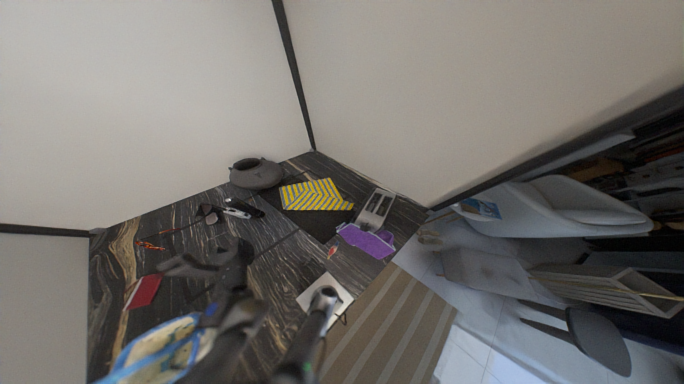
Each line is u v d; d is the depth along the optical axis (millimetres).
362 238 585
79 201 509
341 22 392
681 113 1440
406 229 650
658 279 927
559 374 817
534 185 1340
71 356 357
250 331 203
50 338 357
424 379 791
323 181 858
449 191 577
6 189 400
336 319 433
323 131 854
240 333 197
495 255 955
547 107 276
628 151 2003
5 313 342
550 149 312
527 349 882
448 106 375
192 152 617
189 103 503
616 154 2083
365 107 542
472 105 344
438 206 650
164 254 551
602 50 209
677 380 812
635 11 181
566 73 239
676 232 1121
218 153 688
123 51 362
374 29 358
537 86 266
